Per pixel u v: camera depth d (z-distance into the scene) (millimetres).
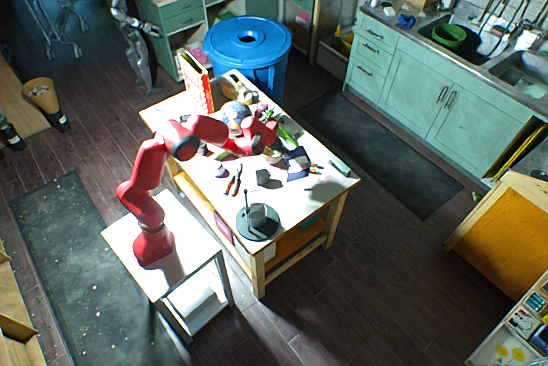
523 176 1892
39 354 2185
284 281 2568
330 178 2009
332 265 2638
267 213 1864
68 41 3967
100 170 3165
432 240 2753
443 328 2375
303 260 2661
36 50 4211
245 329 2379
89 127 3474
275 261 2392
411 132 3368
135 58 3619
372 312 2438
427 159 3219
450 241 2592
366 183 3070
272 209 1878
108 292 2523
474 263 2508
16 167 3188
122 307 2461
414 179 3088
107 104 3664
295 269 2621
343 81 3837
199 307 2241
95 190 3039
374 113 3572
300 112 3578
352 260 2660
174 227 1813
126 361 2264
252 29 2899
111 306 2466
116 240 1772
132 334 2358
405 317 2418
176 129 1359
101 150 3301
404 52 2924
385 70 3174
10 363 1813
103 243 2745
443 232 2792
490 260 2374
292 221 1849
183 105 2364
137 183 1392
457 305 2463
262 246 1767
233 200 1926
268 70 2763
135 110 3612
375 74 3292
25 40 4331
